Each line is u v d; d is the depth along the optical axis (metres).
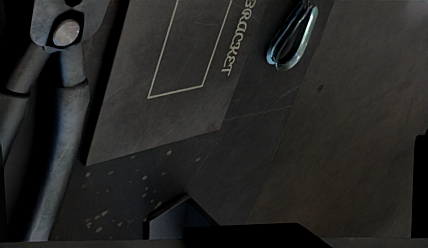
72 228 0.539
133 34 0.455
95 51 0.451
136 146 0.521
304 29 0.571
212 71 0.529
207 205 0.647
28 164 0.470
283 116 0.645
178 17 0.473
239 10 0.510
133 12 0.444
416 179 0.141
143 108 0.502
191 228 0.076
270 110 0.625
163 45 0.478
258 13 0.526
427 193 0.133
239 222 0.706
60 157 0.459
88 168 0.511
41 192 0.473
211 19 0.495
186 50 0.497
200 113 0.549
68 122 0.445
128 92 0.483
